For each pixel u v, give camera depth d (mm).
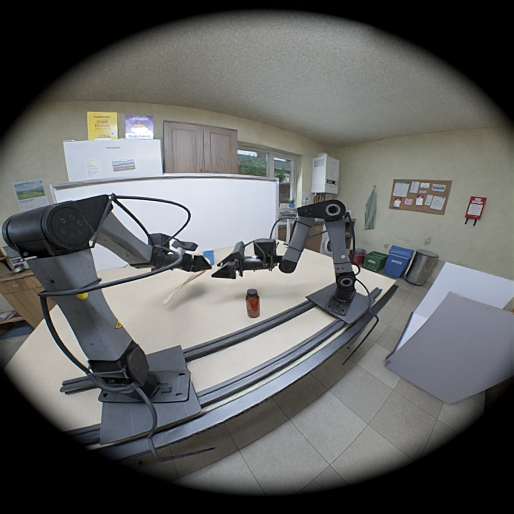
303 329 419
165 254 436
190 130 1044
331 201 356
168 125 931
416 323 881
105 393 162
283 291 626
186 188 898
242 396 230
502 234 915
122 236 224
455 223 1334
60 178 812
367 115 1181
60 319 350
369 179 2137
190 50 452
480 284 596
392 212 2012
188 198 932
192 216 994
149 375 197
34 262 94
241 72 705
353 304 472
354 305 467
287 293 611
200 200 979
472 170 996
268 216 1327
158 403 175
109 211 182
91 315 136
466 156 987
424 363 541
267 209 1294
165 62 510
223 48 469
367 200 2295
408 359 618
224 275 514
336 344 356
